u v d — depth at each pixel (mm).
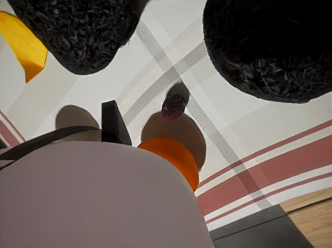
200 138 216
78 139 275
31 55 253
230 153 210
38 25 149
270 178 201
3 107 302
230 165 213
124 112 238
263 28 107
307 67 111
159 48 201
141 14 197
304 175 189
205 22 135
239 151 206
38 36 160
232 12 115
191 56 194
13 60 270
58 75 253
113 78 229
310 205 506
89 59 158
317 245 527
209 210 236
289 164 192
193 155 225
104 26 146
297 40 103
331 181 185
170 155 187
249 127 196
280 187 200
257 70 119
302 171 189
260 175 204
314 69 113
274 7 99
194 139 219
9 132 312
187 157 194
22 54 258
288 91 123
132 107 232
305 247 1023
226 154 212
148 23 198
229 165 214
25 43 249
